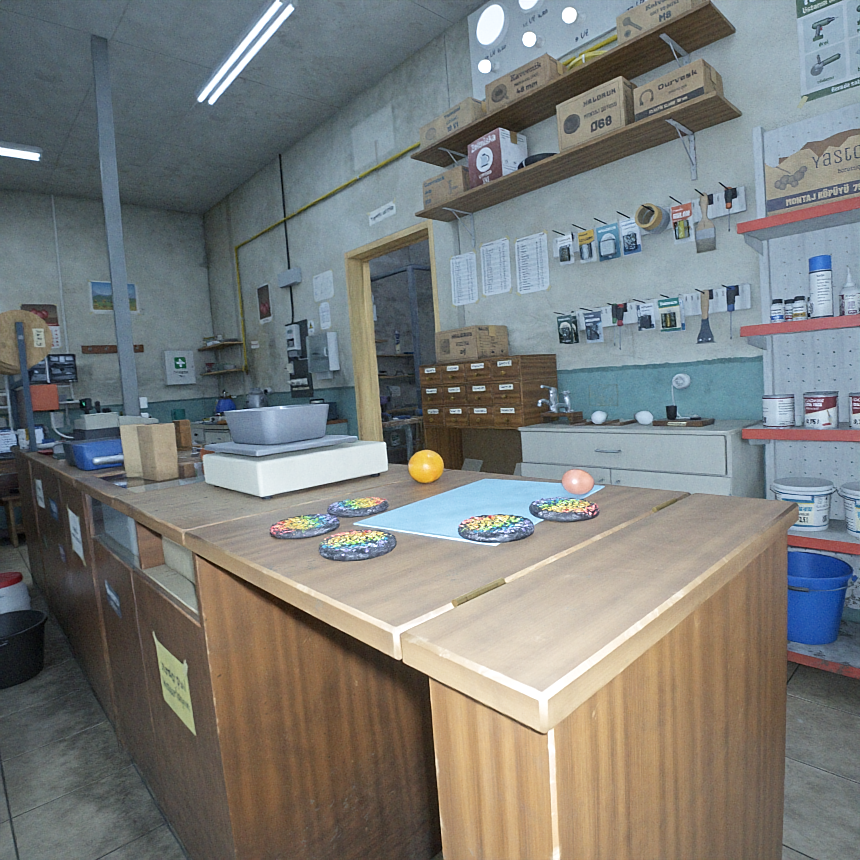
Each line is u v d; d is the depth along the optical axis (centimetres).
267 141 443.2
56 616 262.4
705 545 61.4
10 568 387.2
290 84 361.2
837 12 180.6
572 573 56.3
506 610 48.7
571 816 39.3
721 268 220.3
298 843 102.1
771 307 190.7
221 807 96.7
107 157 296.8
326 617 54.9
